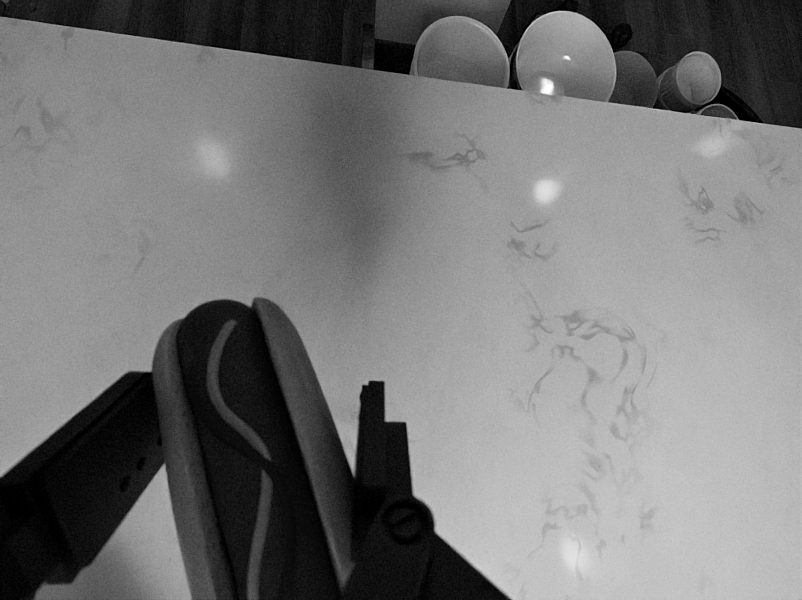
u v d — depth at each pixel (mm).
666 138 316
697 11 1711
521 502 235
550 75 554
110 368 211
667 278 288
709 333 284
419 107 280
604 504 244
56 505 69
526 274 268
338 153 262
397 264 253
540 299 266
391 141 271
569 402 254
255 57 265
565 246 278
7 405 199
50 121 232
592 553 236
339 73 275
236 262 235
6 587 64
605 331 269
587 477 245
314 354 231
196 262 230
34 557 67
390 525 67
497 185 278
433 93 285
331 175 257
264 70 265
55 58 241
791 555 259
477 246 266
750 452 270
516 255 269
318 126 263
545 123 298
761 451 271
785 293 304
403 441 94
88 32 248
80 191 227
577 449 248
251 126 254
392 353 240
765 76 1701
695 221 304
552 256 274
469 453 236
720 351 283
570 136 299
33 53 239
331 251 246
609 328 270
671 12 1680
